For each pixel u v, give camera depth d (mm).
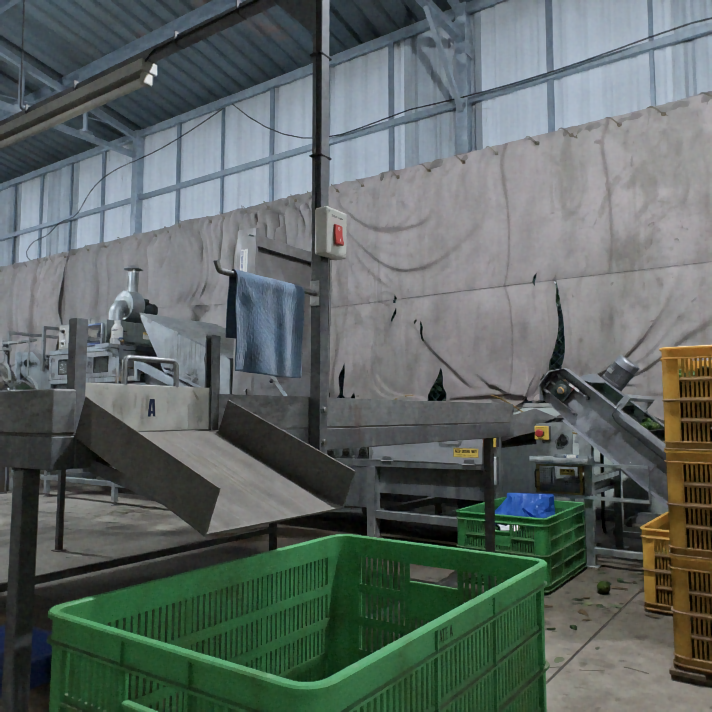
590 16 5100
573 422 3365
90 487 6649
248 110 7208
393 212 5788
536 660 987
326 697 573
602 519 3852
